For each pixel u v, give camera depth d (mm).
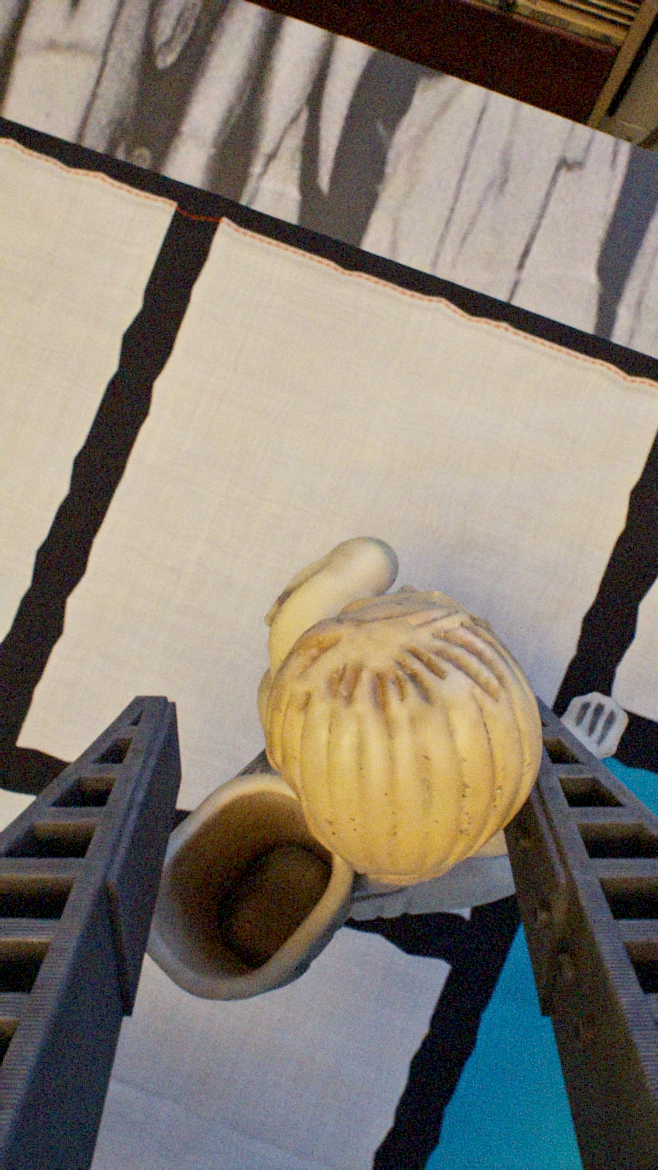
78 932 77
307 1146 290
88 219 297
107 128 298
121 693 294
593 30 662
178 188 296
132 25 299
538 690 291
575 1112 82
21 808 294
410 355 294
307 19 766
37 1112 66
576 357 293
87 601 294
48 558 295
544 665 292
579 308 294
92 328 296
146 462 295
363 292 295
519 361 293
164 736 110
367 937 291
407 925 291
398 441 294
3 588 295
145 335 296
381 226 296
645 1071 64
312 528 294
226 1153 291
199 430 295
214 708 294
